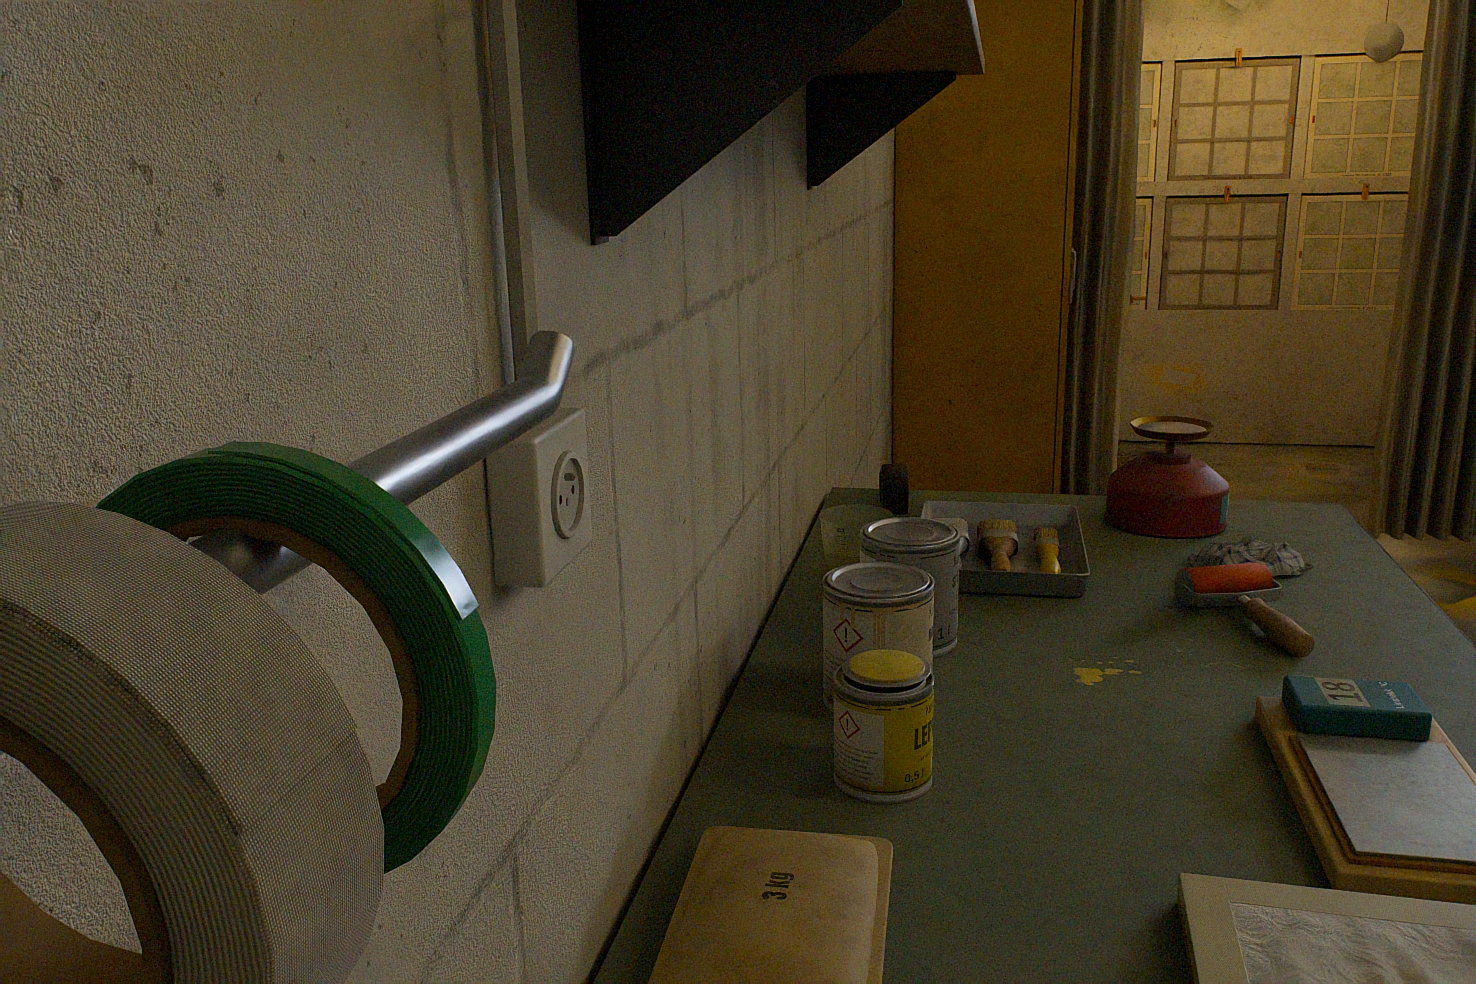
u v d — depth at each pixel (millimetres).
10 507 213
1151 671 1283
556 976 785
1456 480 3945
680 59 772
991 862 951
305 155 471
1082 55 3882
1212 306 5463
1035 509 1762
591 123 787
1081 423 4208
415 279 564
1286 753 1061
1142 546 1675
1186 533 1698
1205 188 5329
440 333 591
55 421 349
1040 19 2940
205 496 269
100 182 364
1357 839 913
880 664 1065
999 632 1396
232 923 186
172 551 209
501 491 648
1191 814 1010
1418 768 1012
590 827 844
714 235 1158
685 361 1064
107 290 368
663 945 820
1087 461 4189
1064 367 3154
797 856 881
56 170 347
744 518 1344
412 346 563
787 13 750
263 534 266
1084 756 1110
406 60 548
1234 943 810
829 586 1196
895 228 3146
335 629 504
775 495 1535
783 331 1555
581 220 786
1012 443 3234
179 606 198
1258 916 835
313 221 478
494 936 681
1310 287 5360
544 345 451
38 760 183
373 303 526
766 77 763
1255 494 4819
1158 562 1610
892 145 3052
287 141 459
